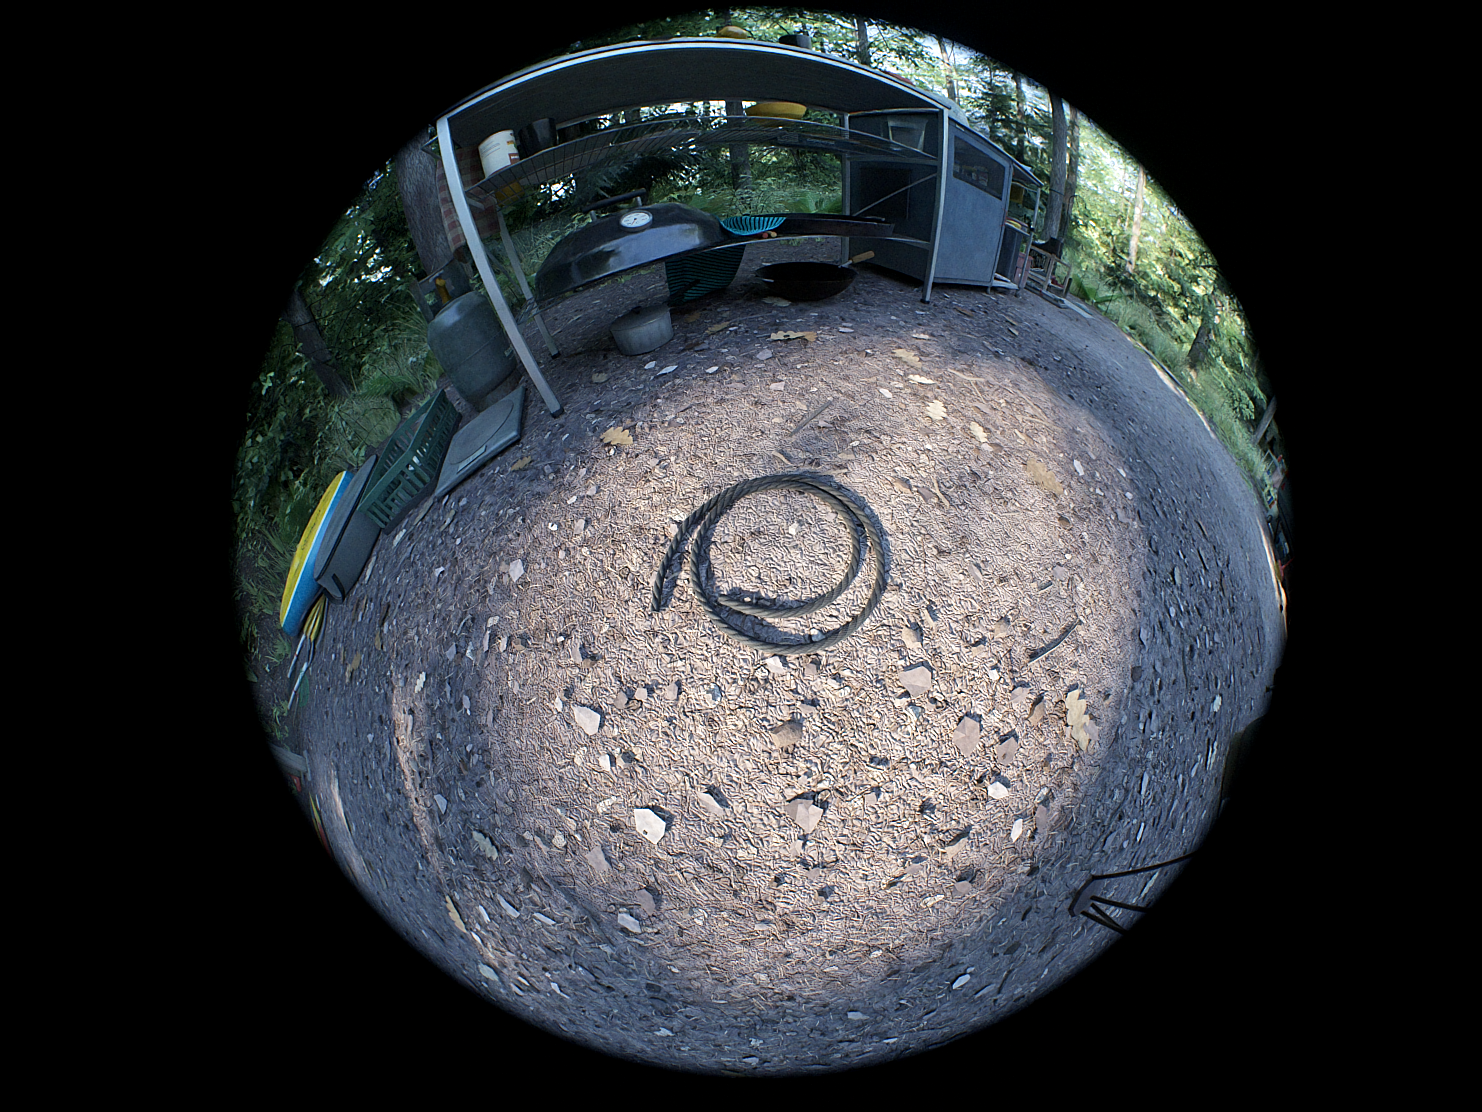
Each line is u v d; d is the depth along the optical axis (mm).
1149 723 168
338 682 249
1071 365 651
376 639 328
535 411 618
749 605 337
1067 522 355
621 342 657
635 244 391
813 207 1938
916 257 816
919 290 890
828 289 730
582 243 371
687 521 393
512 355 683
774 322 715
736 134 343
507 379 699
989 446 444
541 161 181
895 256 888
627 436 508
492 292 310
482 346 555
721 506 403
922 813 211
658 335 667
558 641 333
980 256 796
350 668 280
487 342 564
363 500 382
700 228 438
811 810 231
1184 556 277
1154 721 165
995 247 766
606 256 388
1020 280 1001
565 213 1915
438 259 720
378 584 404
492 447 526
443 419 608
